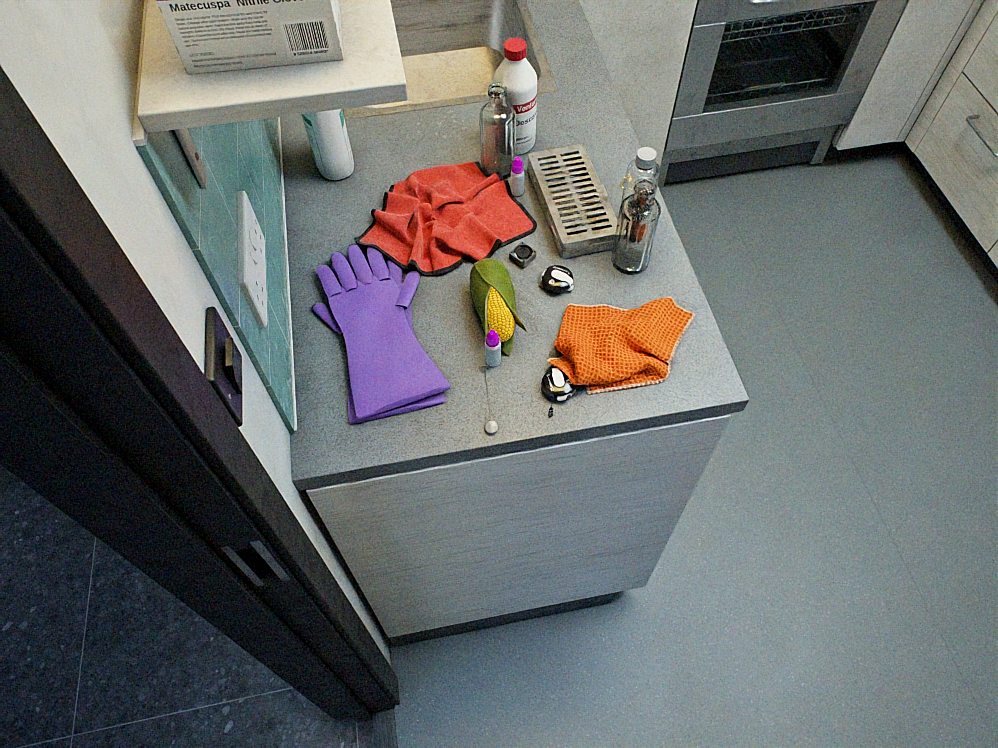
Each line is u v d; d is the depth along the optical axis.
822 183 2.531
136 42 0.646
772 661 1.715
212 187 0.786
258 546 0.788
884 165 2.572
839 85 2.241
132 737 1.647
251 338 0.843
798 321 2.226
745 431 2.030
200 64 0.604
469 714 1.661
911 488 1.938
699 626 1.757
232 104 0.592
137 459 0.602
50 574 1.842
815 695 1.677
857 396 2.086
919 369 2.131
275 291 1.033
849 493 1.932
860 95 2.285
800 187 2.522
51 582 1.832
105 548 1.875
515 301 1.077
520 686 1.690
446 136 1.312
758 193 2.510
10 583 1.832
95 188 0.504
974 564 1.832
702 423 1.045
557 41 1.454
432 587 1.421
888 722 1.648
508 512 1.182
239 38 0.591
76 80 0.505
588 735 1.636
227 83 0.605
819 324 2.219
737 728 1.642
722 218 2.452
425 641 1.745
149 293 0.537
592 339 1.054
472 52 1.728
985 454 1.988
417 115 1.343
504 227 1.192
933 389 2.095
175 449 0.600
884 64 2.205
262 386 0.888
